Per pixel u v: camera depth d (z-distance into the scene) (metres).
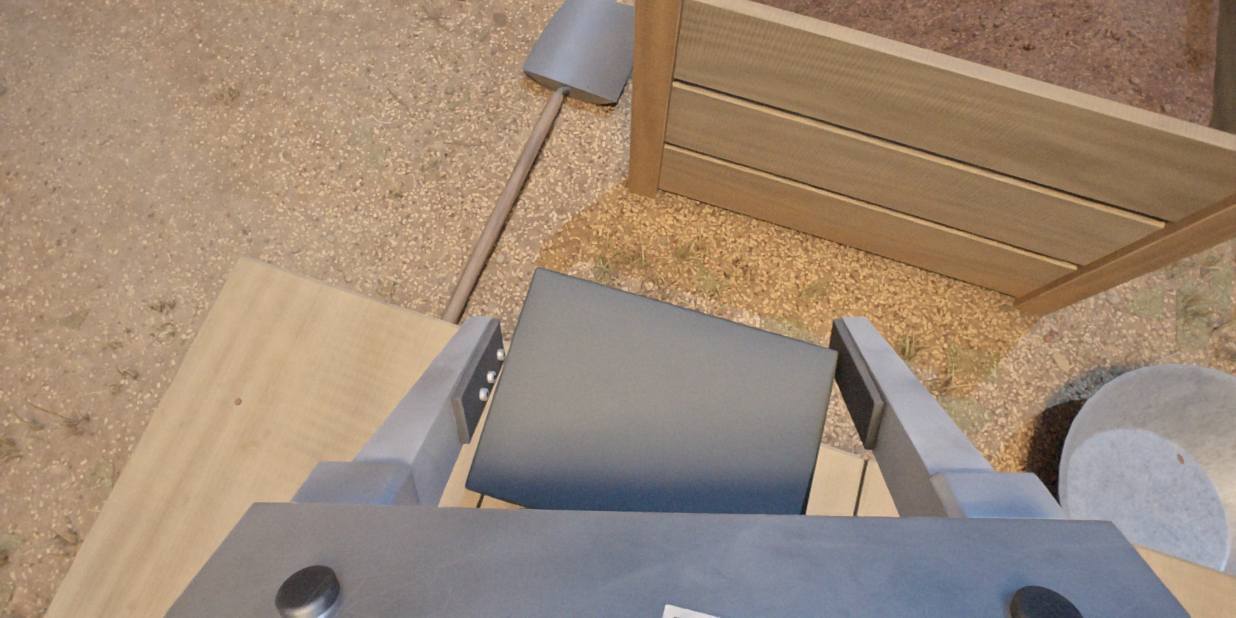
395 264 1.167
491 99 1.279
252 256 1.168
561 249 1.181
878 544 0.066
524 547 0.067
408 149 1.241
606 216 1.203
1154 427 1.086
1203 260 1.185
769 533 0.068
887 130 0.841
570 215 1.203
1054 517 0.079
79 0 1.341
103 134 1.242
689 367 0.126
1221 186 0.741
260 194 1.207
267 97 1.273
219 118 1.257
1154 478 1.068
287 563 0.066
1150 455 1.080
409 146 1.243
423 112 1.267
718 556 0.065
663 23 0.762
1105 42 0.842
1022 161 0.811
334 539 0.069
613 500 0.120
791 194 1.073
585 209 1.207
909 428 0.100
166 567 0.271
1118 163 0.760
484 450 0.122
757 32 0.751
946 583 0.061
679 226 1.199
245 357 0.300
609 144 1.251
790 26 0.726
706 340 0.128
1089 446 1.083
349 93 1.279
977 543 0.066
